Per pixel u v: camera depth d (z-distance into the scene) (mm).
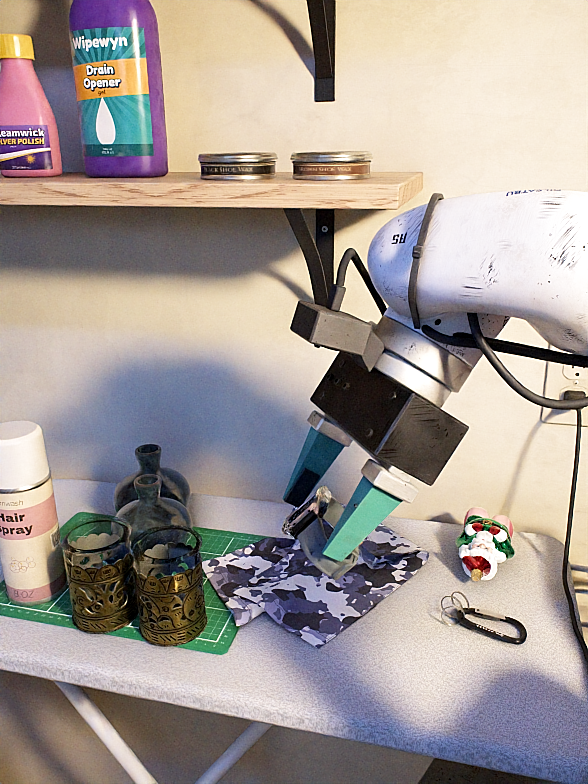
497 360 436
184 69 850
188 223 916
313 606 762
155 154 753
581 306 382
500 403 891
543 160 782
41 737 1356
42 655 699
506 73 762
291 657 690
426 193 827
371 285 523
